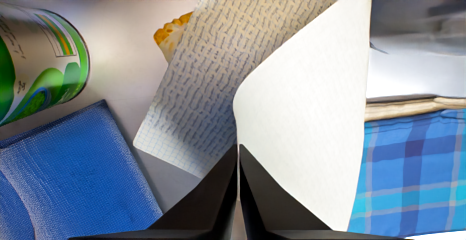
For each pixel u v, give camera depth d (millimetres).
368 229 273
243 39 198
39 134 193
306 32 157
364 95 193
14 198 253
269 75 149
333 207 197
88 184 209
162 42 217
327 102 174
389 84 242
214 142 233
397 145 246
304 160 169
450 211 269
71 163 203
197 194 87
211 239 72
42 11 200
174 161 252
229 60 198
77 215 210
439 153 252
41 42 168
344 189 201
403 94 245
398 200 263
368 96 244
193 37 192
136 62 230
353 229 273
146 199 239
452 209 268
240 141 131
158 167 256
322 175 181
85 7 218
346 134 188
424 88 244
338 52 171
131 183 229
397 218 269
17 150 192
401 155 251
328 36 165
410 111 241
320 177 180
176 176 259
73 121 203
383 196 262
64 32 199
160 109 222
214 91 205
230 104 209
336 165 188
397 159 252
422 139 246
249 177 96
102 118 218
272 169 152
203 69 199
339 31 168
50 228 212
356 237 53
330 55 168
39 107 181
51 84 178
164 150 246
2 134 243
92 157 210
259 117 147
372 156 250
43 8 217
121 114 242
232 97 206
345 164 194
